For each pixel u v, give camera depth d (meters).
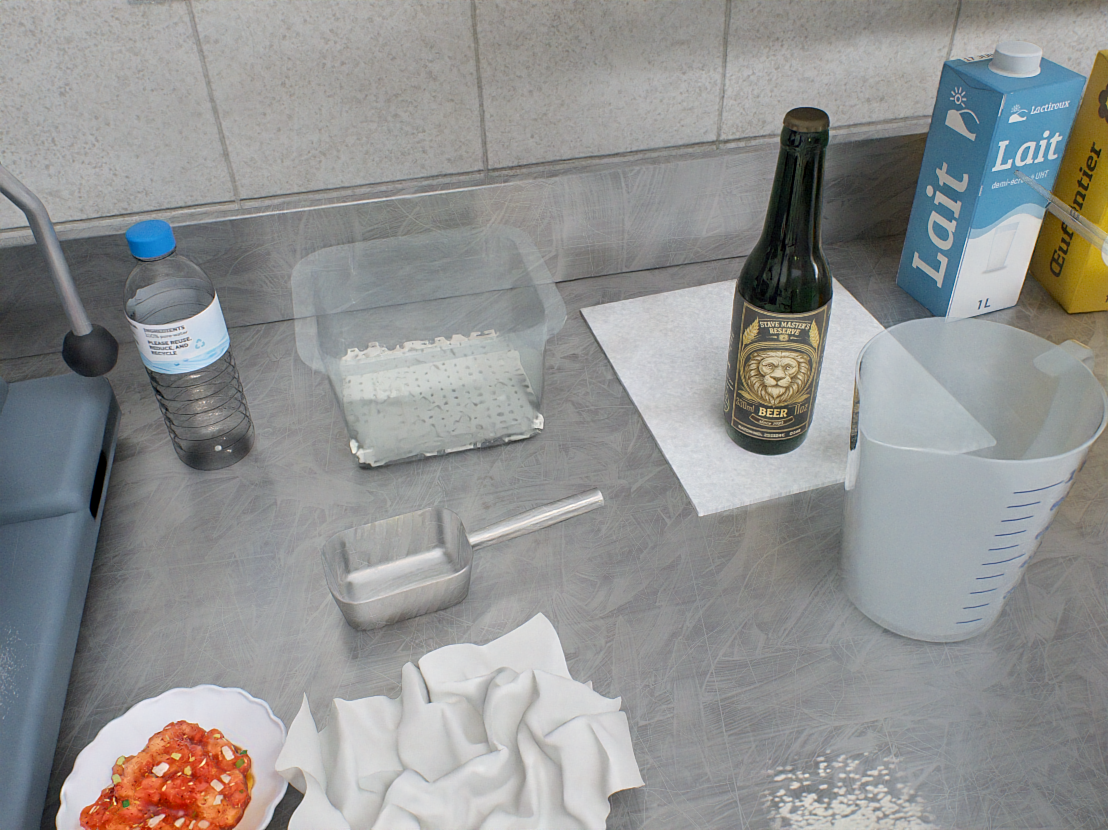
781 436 0.663
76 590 0.570
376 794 0.492
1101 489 0.651
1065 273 0.805
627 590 0.598
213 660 0.569
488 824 0.464
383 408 0.705
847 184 0.871
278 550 0.634
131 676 0.562
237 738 0.512
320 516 0.656
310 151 0.779
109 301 0.795
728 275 0.871
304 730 0.498
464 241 0.828
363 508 0.661
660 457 0.690
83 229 0.766
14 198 0.545
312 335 0.821
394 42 0.742
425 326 0.825
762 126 0.847
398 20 0.732
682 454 0.686
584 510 0.606
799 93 0.835
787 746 0.514
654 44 0.784
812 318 0.608
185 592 0.609
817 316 0.609
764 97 0.831
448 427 0.693
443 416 0.703
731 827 0.481
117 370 0.792
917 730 0.519
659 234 0.863
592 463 0.687
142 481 0.689
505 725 0.499
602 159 0.835
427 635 0.577
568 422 0.723
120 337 0.817
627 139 0.829
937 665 0.549
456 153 0.805
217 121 0.750
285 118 0.760
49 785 0.511
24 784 0.468
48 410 0.657
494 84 0.777
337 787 0.490
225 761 0.494
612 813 0.489
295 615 0.592
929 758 0.506
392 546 0.613
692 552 0.620
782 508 0.648
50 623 0.537
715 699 0.537
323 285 0.826
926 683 0.541
